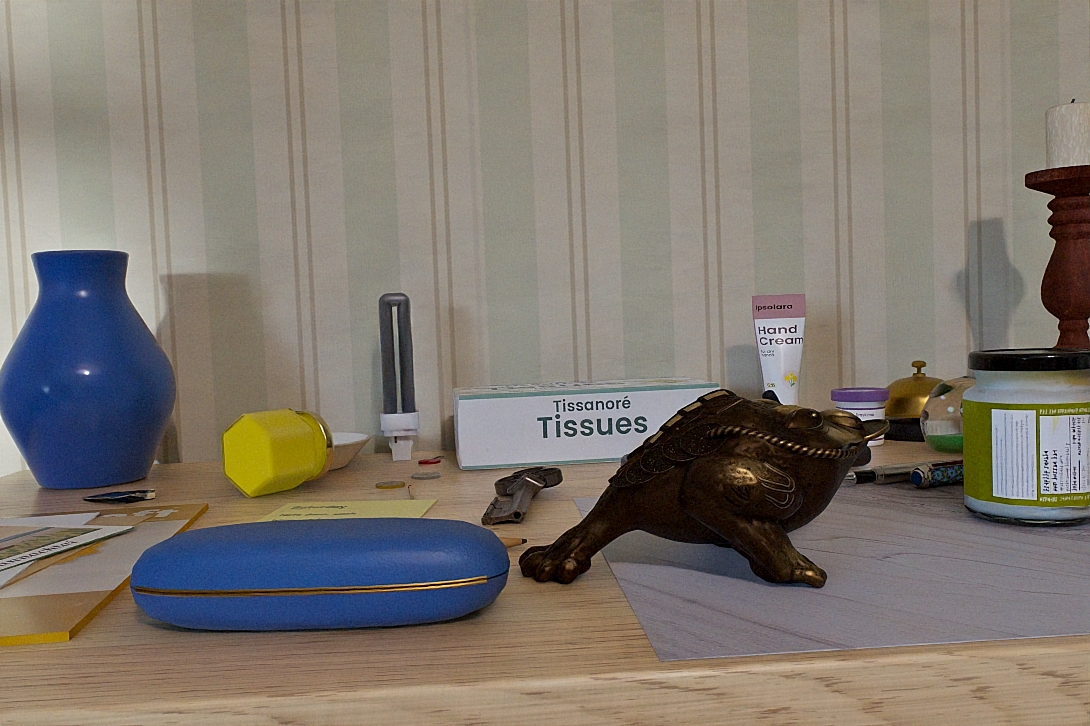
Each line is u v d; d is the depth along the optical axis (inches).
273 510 26.20
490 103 37.31
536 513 24.43
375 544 15.51
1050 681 13.74
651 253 38.00
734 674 13.44
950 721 13.67
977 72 38.51
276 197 36.95
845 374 38.76
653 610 16.05
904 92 38.36
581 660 13.93
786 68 38.00
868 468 29.16
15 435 30.66
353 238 37.22
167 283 36.84
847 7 38.04
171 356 36.98
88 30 36.20
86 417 30.06
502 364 37.83
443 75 37.14
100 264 31.28
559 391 32.01
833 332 38.64
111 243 36.63
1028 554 18.62
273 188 36.93
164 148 36.59
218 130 36.69
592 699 13.32
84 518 24.87
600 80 37.55
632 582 17.76
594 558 19.71
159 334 36.91
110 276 31.63
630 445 32.34
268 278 37.08
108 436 30.61
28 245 36.44
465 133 37.30
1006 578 17.08
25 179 36.31
